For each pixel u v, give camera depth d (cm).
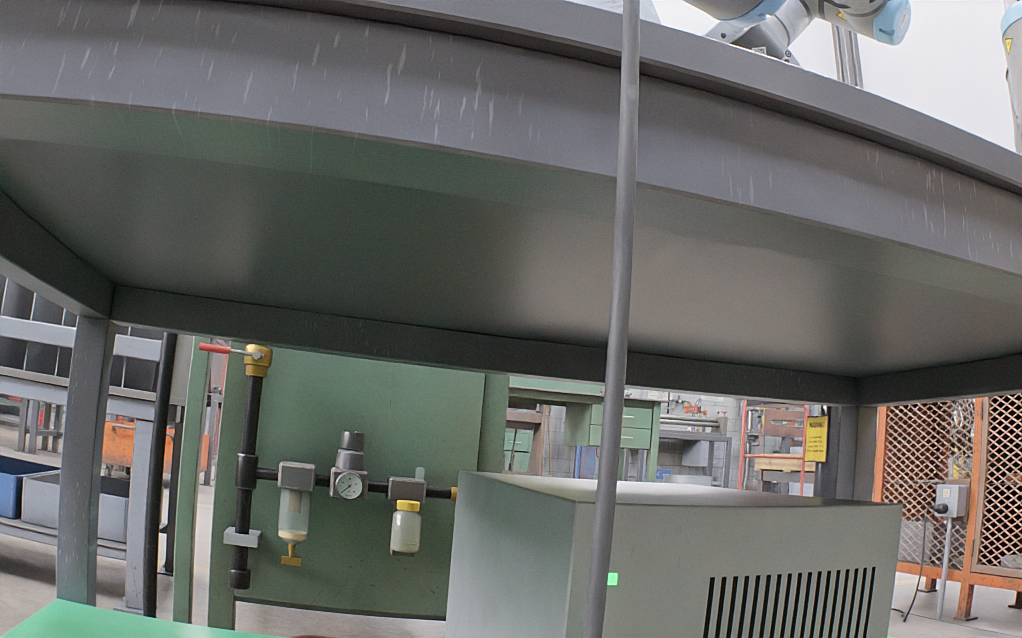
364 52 27.2
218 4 26.0
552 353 109.0
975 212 34.5
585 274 66.5
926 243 33.0
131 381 176.3
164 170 46.7
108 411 167.4
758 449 1223.6
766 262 56.8
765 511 52.6
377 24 27.5
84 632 74.6
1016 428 220.1
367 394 137.2
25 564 175.5
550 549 52.6
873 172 32.7
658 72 29.9
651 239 54.0
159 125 26.2
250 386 125.6
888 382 114.8
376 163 29.3
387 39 27.5
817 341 90.2
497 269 67.6
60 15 24.3
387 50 27.4
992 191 35.2
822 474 238.8
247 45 26.1
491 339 107.1
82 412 90.7
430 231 57.2
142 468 167.8
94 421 91.0
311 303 94.7
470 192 31.9
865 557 54.4
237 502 122.2
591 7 28.9
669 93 30.3
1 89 23.3
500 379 144.1
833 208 31.6
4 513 161.4
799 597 52.3
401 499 126.6
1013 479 202.8
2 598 138.8
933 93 116.3
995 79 100.7
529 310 86.1
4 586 148.5
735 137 30.8
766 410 857.0
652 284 67.9
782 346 96.3
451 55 28.1
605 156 29.0
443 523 136.5
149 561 116.3
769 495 69.7
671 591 49.8
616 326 19.6
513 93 28.5
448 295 81.5
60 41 24.2
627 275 19.8
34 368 169.1
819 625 52.5
